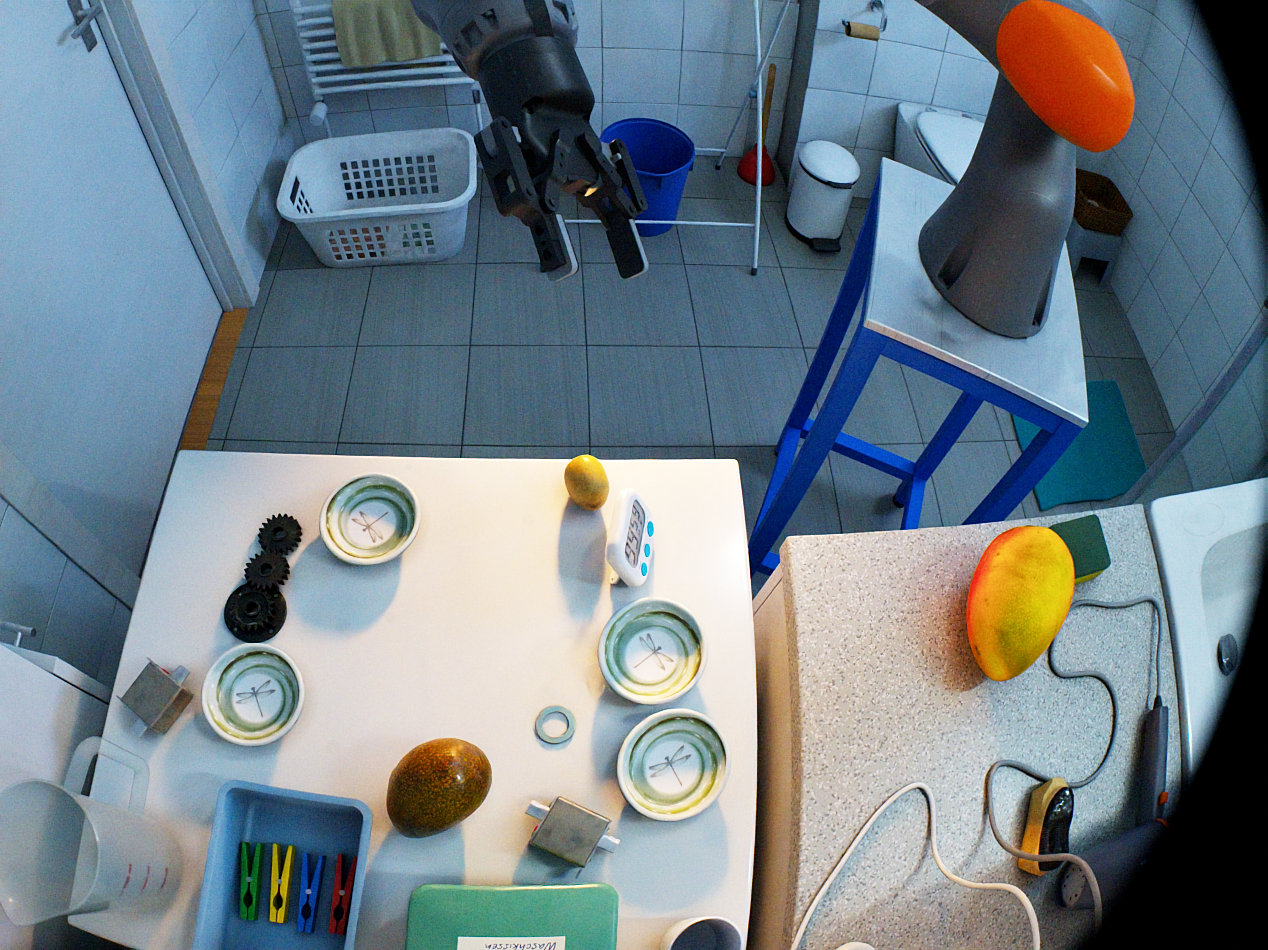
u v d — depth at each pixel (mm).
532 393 1800
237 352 2040
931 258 775
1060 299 716
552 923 399
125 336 1613
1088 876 215
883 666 510
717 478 668
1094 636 441
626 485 682
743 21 1830
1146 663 392
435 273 2100
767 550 1246
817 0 1586
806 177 1812
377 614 646
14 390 1222
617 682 556
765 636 646
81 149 1394
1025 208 600
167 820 548
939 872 376
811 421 1460
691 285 1928
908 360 762
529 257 2082
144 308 1695
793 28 1801
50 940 525
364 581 668
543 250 446
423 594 651
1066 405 625
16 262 1215
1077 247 1578
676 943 419
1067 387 638
